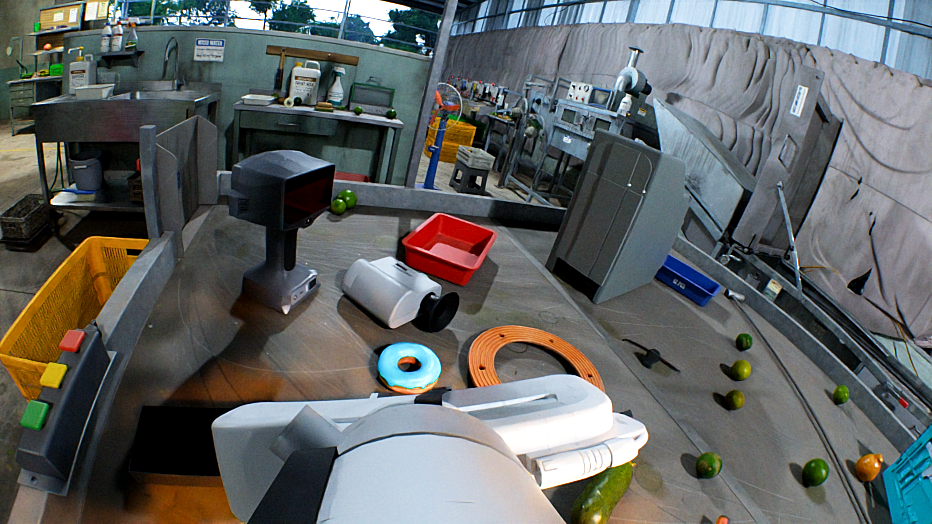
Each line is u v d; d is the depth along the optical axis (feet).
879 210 5.082
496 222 4.070
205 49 5.784
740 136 9.391
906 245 4.261
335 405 0.584
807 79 4.161
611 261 2.688
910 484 0.815
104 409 0.965
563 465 0.377
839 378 2.360
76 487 0.626
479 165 12.245
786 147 4.845
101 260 2.974
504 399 0.553
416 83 7.713
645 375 2.123
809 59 6.588
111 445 0.884
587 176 2.796
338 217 3.213
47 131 3.851
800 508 1.105
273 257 1.874
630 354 2.316
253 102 5.647
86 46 4.504
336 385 1.568
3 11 7.144
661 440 1.618
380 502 0.169
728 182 6.314
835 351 3.892
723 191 6.439
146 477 0.822
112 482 0.766
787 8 7.074
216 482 0.941
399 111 7.939
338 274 2.397
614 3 15.188
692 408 1.886
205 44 5.730
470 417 0.360
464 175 12.448
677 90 11.844
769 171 5.247
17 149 7.483
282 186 1.496
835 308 5.271
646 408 1.839
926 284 3.623
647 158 2.366
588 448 0.416
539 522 0.165
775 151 5.084
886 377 2.728
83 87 4.175
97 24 14.172
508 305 2.558
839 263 6.326
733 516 1.145
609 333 2.510
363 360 1.759
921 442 0.915
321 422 0.307
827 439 1.569
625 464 1.296
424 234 3.009
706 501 1.247
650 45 13.114
